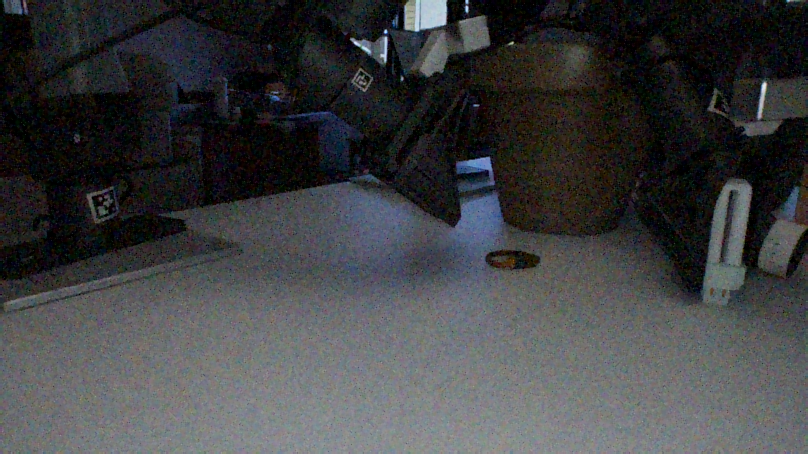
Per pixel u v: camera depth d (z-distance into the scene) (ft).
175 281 1.708
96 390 1.116
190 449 0.944
